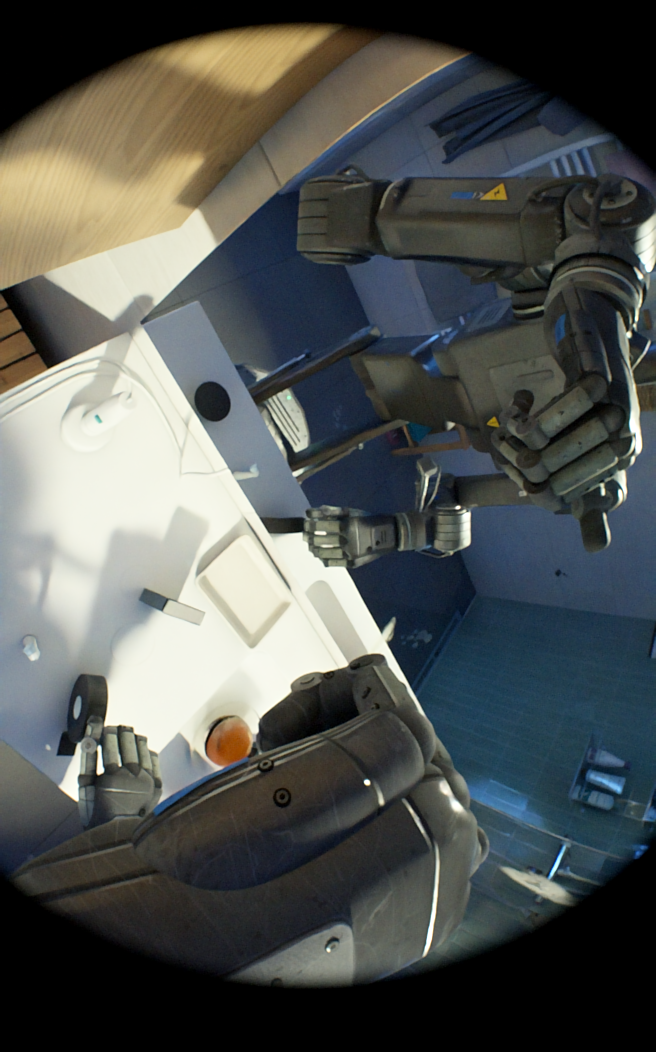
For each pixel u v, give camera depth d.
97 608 0.553
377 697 0.108
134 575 0.587
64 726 0.519
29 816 1.152
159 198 0.306
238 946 0.060
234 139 0.271
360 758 0.084
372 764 0.083
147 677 0.597
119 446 0.574
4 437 0.481
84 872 0.062
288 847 0.072
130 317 0.558
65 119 0.156
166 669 0.616
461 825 0.087
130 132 0.199
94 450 0.544
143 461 0.596
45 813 1.186
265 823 0.073
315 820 0.075
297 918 0.067
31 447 0.501
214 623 0.669
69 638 0.529
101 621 0.556
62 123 0.158
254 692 0.855
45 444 0.512
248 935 0.062
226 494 0.684
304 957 0.064
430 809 0.086
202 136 0.245
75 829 1.242
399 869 0.077
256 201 0.330
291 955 0.063
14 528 0.489
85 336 0.683
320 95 0.245
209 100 0.206
